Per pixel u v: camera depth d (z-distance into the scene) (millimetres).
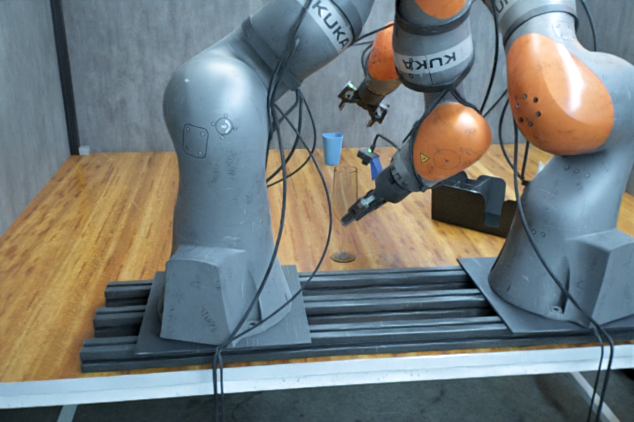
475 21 2175
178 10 2046
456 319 1107
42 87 1866
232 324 1003
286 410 2252
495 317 1116
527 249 1126
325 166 2071
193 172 940
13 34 1635
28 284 1293
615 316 1094
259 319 1056
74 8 2007
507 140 2350
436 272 1274
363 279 1246
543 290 1107
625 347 1115
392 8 2125
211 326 995
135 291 1196
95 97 2114
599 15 1965
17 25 1667
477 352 1085
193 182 950
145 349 1001
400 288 1264
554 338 1104
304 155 2188
